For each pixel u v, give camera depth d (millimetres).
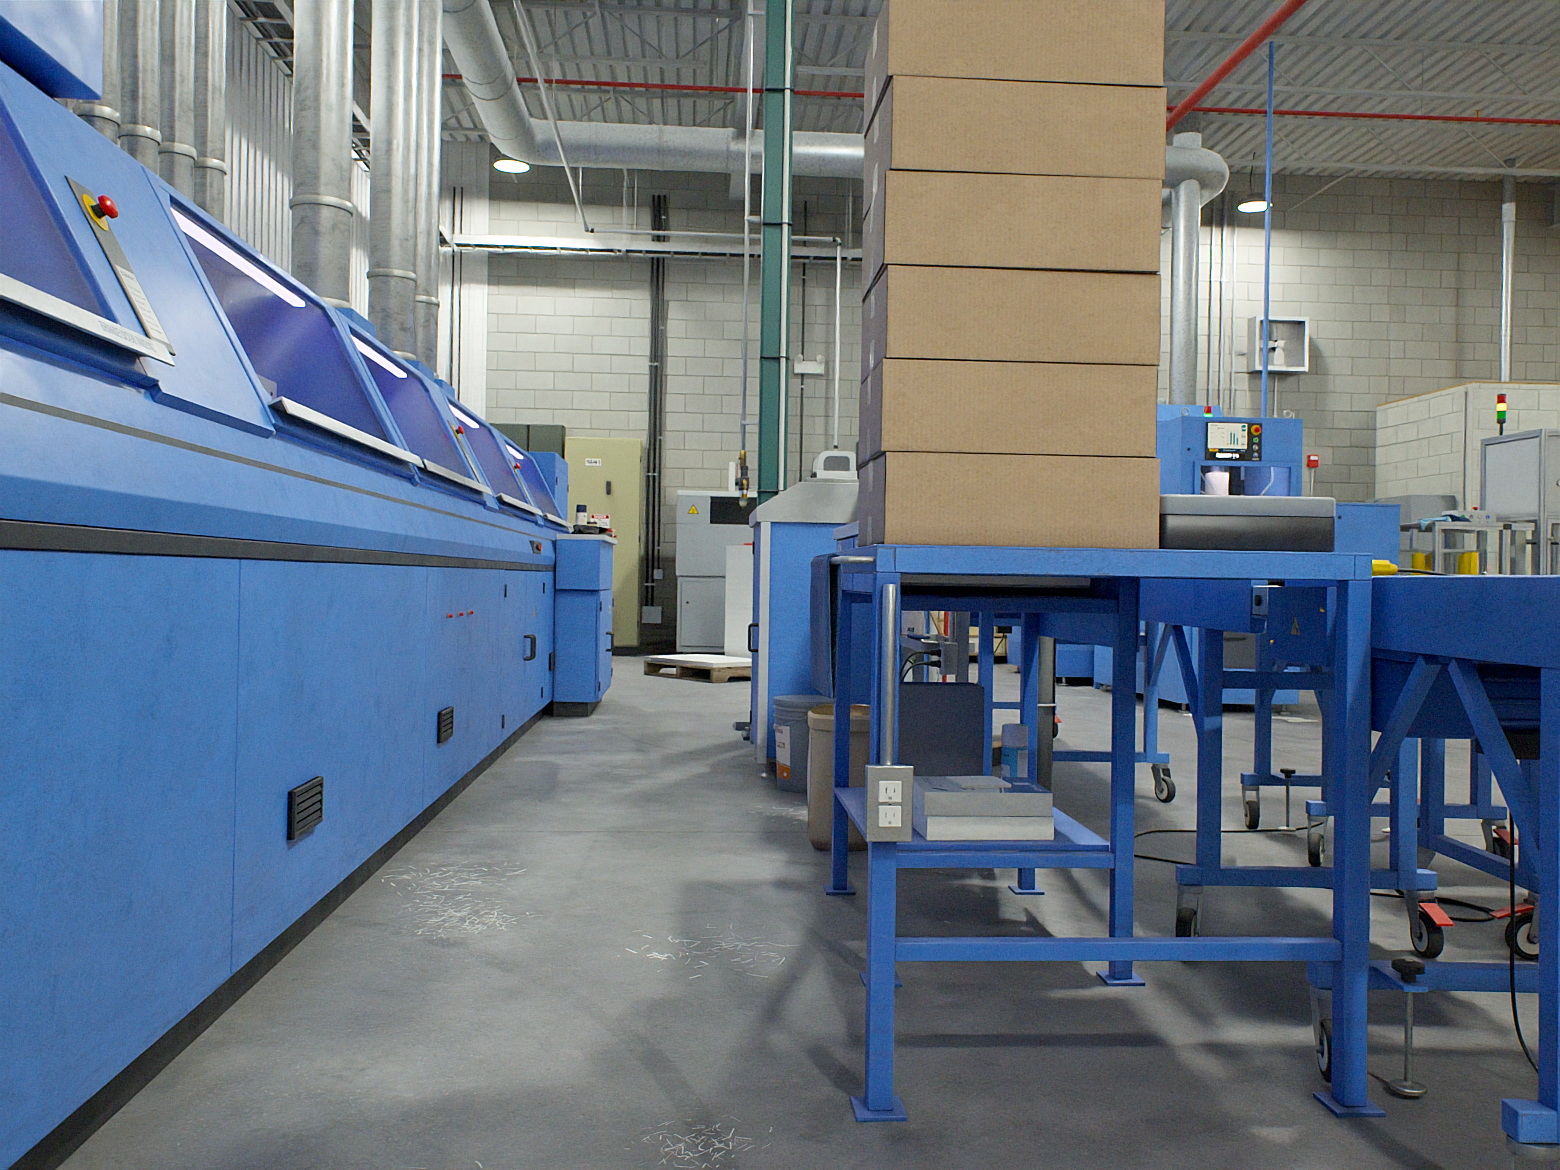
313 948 2865
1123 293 2102
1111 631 2880
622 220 13929
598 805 4689
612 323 13915
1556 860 1626
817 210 14087
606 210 13917
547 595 7231
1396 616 2045
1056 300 2093
